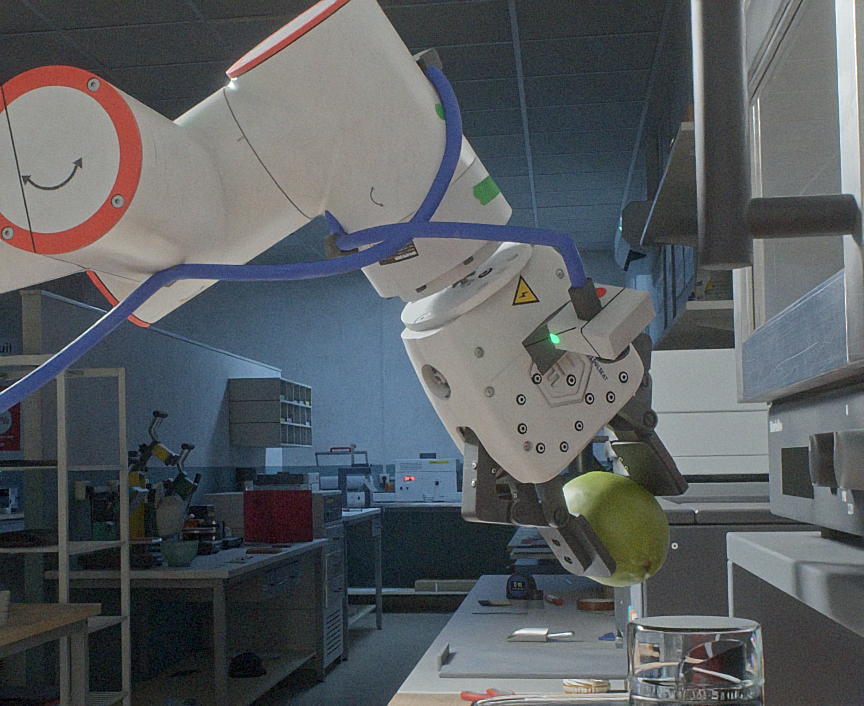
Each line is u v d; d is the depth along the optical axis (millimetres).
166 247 672
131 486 6656
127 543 4960
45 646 6028
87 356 6657
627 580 802
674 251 7201
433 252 721
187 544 6108
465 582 12016
